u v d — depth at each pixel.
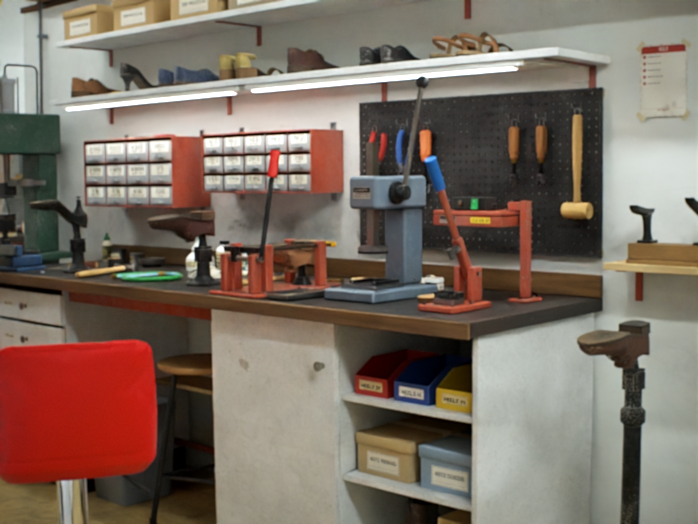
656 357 3.050
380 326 2.841
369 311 2.889
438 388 2.865
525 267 3.066
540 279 3.277
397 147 3.580
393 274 3.266
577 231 3.174
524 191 3.292
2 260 4.209
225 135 4.024
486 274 3.414
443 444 2.945
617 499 3.166
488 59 3.015
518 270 3.331
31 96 5.235
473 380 2.734
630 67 3.040
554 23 3.200
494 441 2.796
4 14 7.038
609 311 3.144
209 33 4.260
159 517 3.854
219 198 4.305
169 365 3.648
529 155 3.270
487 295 3.247
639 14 3.007
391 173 3.651
